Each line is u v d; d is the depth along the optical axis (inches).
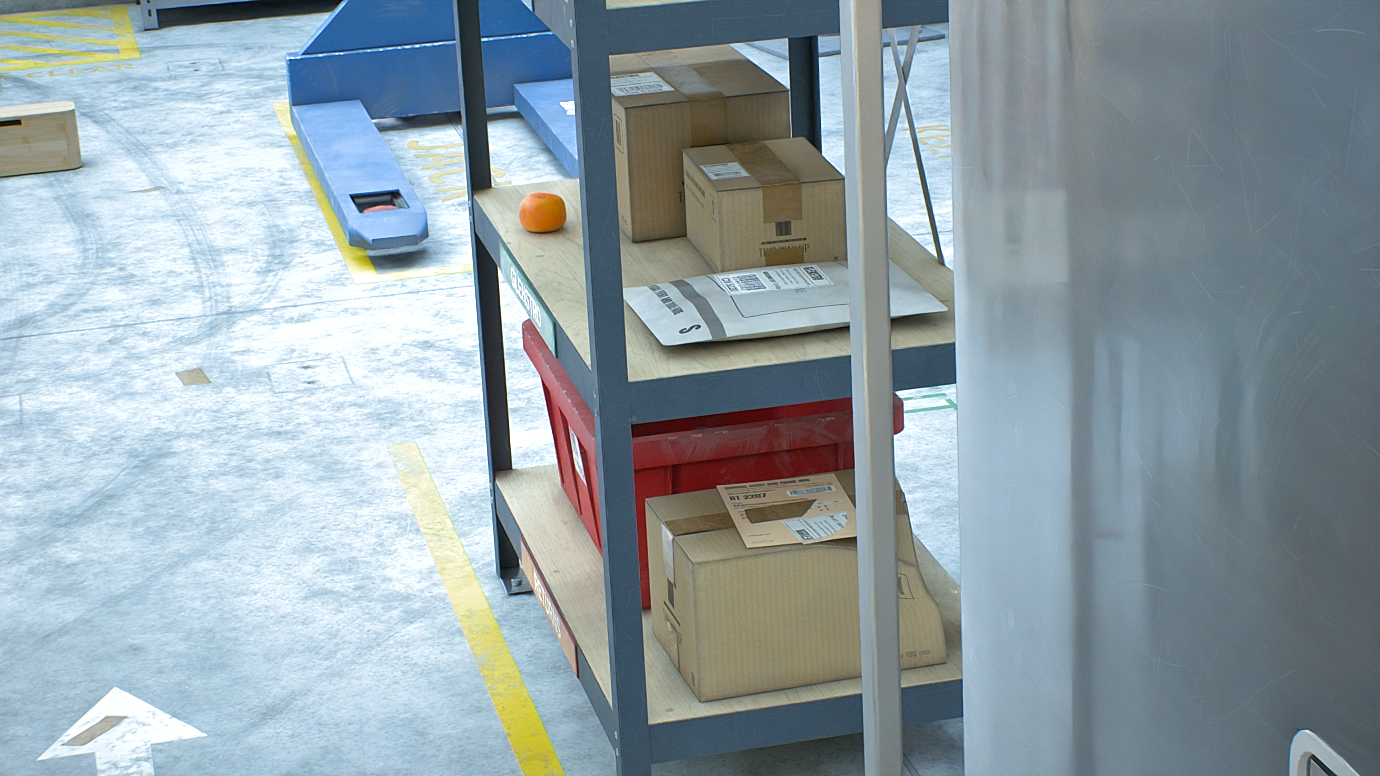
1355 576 37.26
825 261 141.33
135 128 276.84
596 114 123.54
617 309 126.44
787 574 133.96
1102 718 47.54
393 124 273.29
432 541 172.66
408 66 269.07
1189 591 42.92
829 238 141.01
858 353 51.55
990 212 50.66
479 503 178.24
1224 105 39.44
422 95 270.21
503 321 213.20
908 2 125.35
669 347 131.83
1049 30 46.20
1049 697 50.34
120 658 158.59
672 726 133.33
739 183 140.16
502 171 254.66
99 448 191.16
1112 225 44.30
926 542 168.76
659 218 148.31
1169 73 41.25
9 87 296.68
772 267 137.88
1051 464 48.70
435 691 152.54
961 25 51.24
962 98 51.70
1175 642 43.74
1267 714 40.58
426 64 269.41
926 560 149.75
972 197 51.73
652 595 141.44
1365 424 36.43
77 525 178.02
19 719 151.75
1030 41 47.25
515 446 187.60
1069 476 47.80
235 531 175.77
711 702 134.82
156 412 197.51
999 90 49.29
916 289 135.17
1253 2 38.10
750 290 133.40
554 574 150.40
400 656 157.02
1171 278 42.12
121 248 237.01
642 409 128.22
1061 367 47.56
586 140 123.79
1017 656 52.06
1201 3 39.80
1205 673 42.68
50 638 161.67
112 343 212.75
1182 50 40.67
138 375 205.34
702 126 147.34
